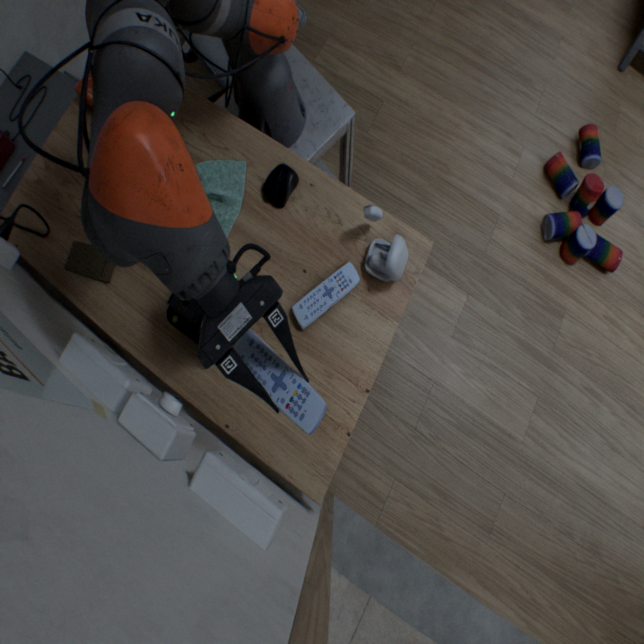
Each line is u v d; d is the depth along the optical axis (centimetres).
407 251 96.7
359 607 151.9
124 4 51.0
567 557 153.9
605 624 147.0
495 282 180.9
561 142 197.6
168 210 45.5
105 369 56.6
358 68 208.8
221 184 108.0
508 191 191.3
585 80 206.9
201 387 96.1
